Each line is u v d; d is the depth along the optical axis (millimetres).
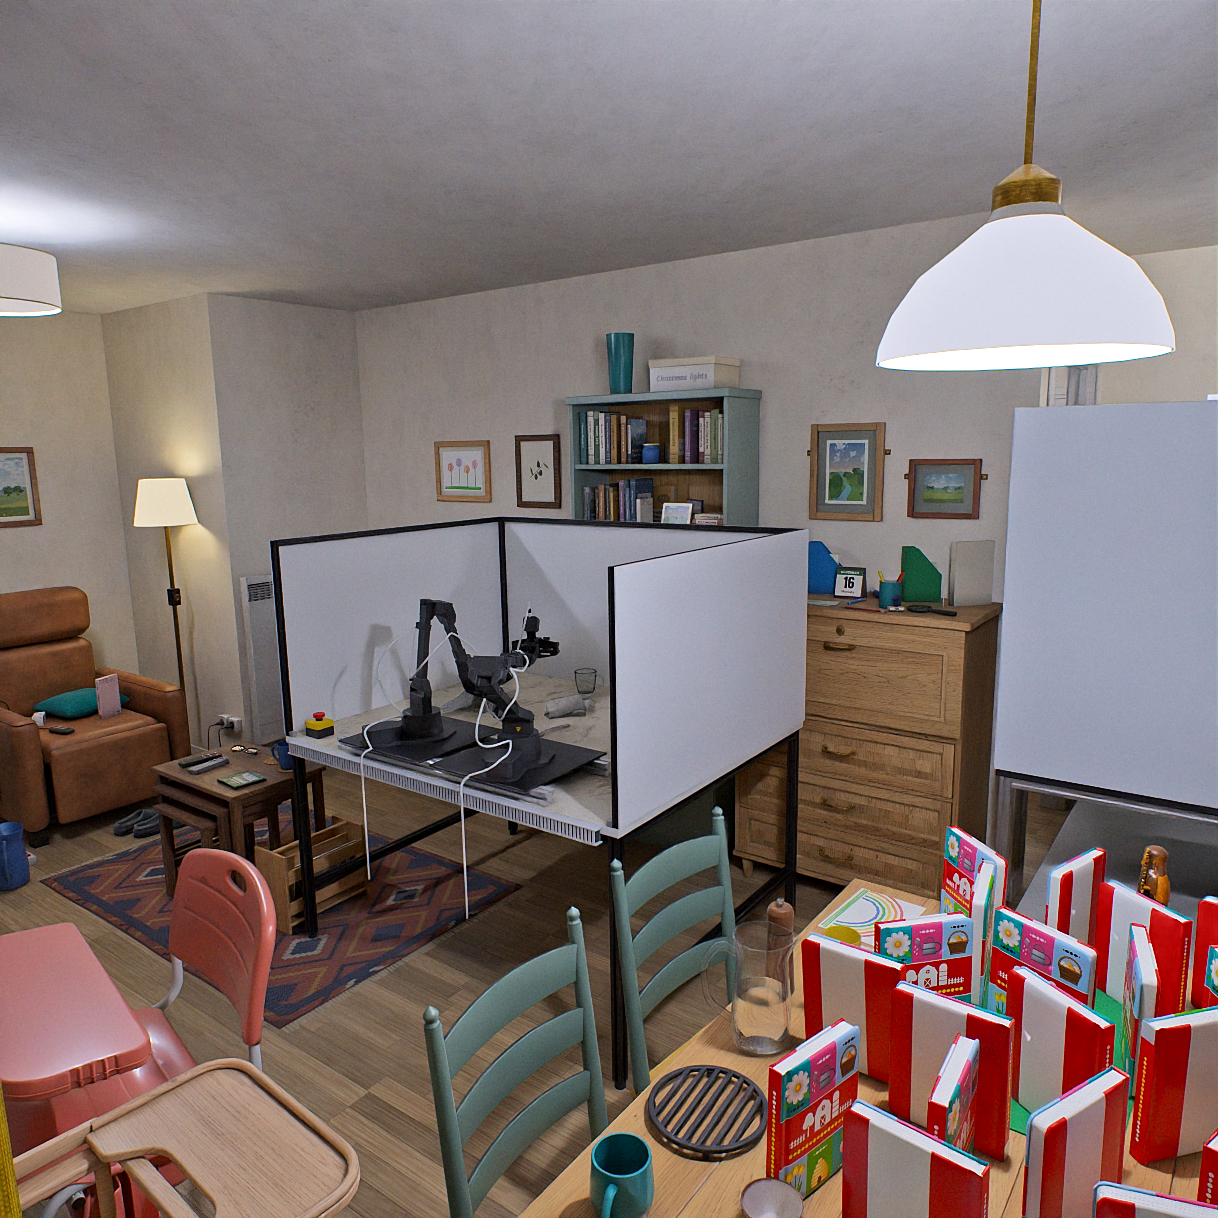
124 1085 1925
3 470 4822
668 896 3568
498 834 4170
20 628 4517
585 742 3048
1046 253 1051
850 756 3331
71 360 5052
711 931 2895
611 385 3977
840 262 3514
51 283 3031
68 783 4134
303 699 3226
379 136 2311
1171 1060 1232
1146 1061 1238
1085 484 2492
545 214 3114
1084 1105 1087
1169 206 3158
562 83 1995
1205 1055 1245
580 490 4129
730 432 3609
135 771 4374
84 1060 1602
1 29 1696
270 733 4908
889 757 3242
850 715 3286
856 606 3306
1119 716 2527
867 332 3492
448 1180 1364
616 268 4082
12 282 2891
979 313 1055
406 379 5043
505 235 3411
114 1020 1714
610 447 3992
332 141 2342
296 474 5001
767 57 1880
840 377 3581
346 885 3516
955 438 3357
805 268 3600
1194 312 3896
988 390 3265
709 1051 1507
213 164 2511
